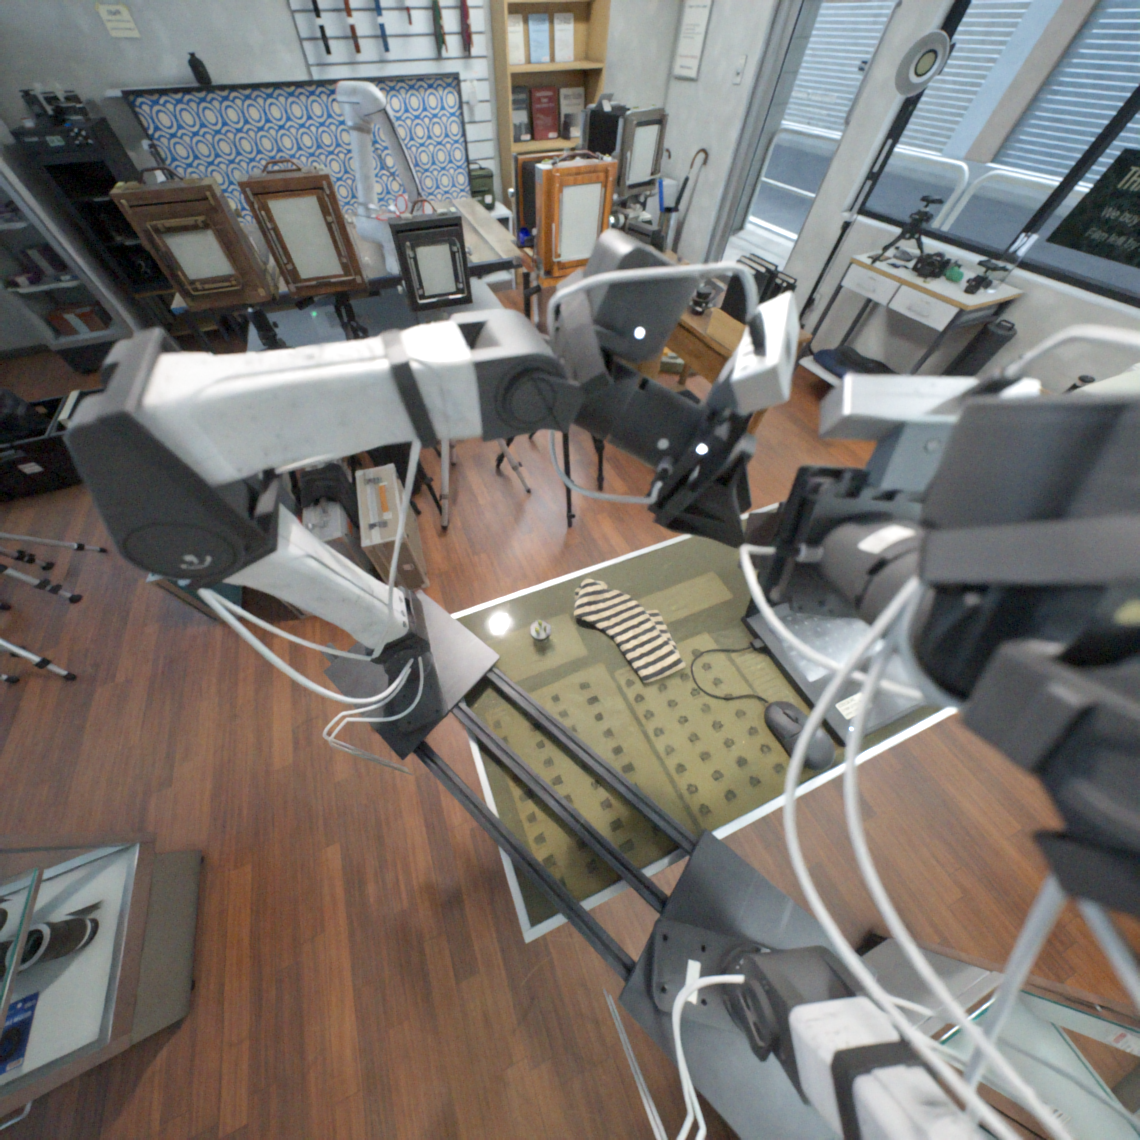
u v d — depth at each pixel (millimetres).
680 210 3512
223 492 262
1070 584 117
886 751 1370
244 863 1213
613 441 307
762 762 532
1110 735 105
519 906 448
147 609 1739
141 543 234
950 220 2988
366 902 1156
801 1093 268
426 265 1109
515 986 1053
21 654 1442
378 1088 956
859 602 206
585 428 310
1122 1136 662
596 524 1989
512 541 1933
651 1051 984
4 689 1540
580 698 584
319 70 2534
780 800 504
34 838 831
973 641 147
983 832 1233
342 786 1330
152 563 247
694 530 341
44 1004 877
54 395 2740
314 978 1067
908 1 1886
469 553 1894
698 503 319
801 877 187
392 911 1144
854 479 227
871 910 1131
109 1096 955
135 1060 987
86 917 961
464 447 2353
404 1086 957
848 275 2145
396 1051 990
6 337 2954
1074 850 115
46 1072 822
